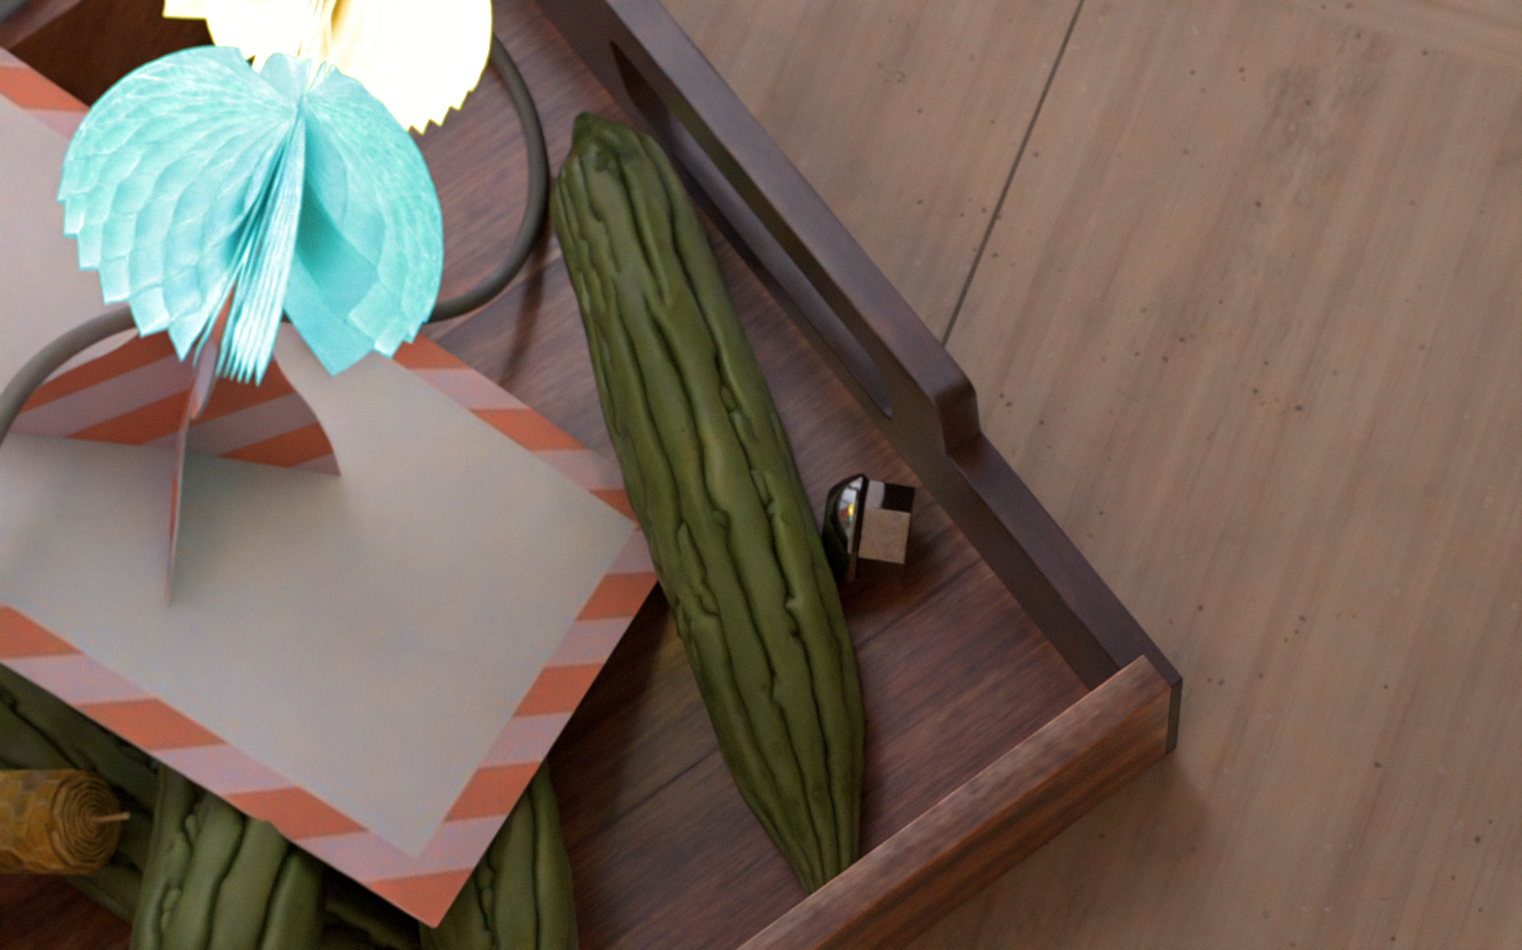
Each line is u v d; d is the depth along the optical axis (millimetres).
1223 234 545
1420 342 536
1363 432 531
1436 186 545
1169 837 510
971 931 506
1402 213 544
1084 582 477
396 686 465
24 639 429
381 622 470
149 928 425
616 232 503
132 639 440
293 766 446
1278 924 504
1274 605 522
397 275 367
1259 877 507
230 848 433
